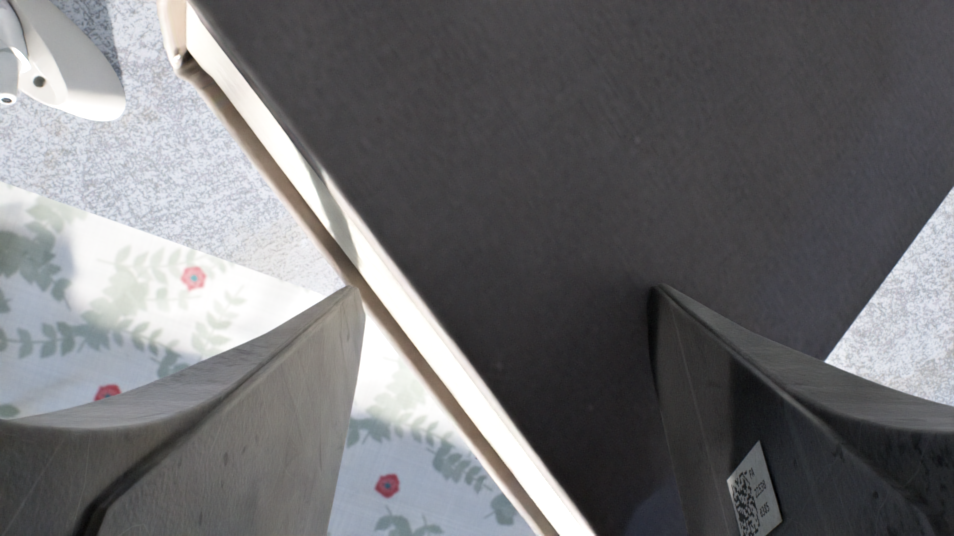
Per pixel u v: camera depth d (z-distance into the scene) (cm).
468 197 13.1
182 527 7.2
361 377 44.5
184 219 42.4
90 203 41.7
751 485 9.1
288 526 10.5
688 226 15.4
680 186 15.4
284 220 43.0
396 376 44.7
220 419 8.0
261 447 9.3
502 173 13.5
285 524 10.4
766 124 16.9
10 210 41.4
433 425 45.3
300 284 43.5
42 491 5.2
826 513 7.2
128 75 41.3
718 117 16.2
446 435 45.5
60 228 41.8
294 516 10.8
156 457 6.8
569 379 13.6
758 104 16.9
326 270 43.6
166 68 41.5
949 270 48.0
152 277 42.6
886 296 47.7
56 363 42.5
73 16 40.7
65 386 42.6
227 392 8.4
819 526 7.4
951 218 47.7
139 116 41.6
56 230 41.8
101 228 42.0
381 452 45.1
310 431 11.4
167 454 6.9
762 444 8.8
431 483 45.6
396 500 45.5
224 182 42.4
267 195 42.8
